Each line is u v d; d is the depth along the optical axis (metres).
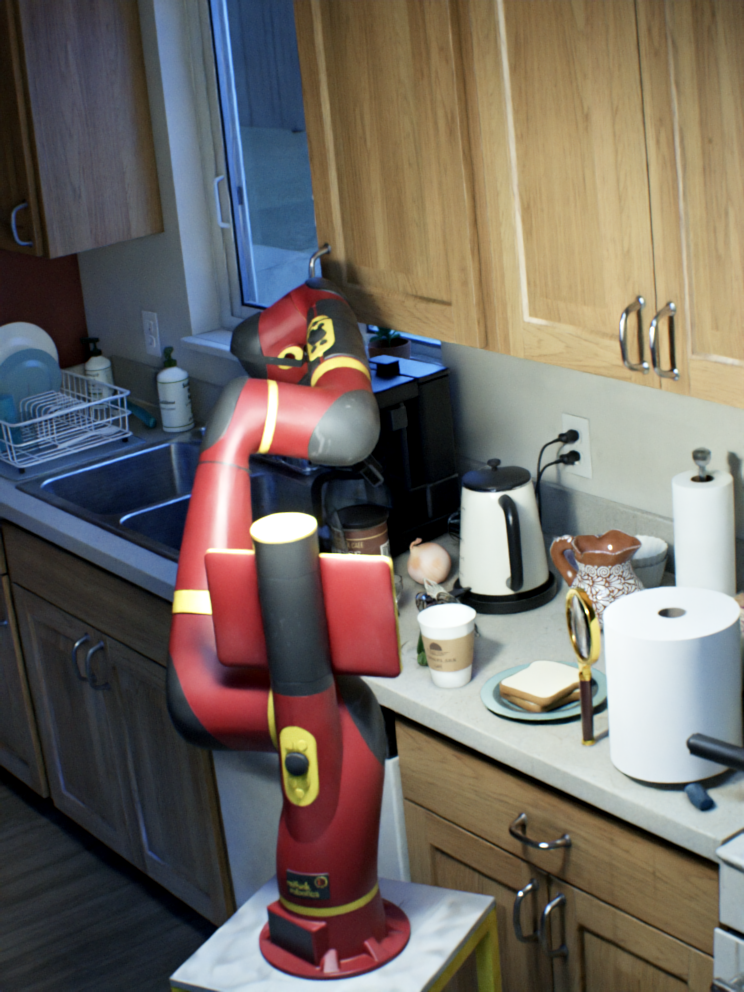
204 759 3.441
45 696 4.030
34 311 4.591
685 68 2.314
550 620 2.955
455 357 3.448
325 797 2.252
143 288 4.386
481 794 2.682
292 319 2.822
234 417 2.435
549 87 2.533
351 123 2.944
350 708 2.293
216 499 2.410
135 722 3.646
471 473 3.022
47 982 3.647
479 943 2.452
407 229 2.903
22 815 4.380
